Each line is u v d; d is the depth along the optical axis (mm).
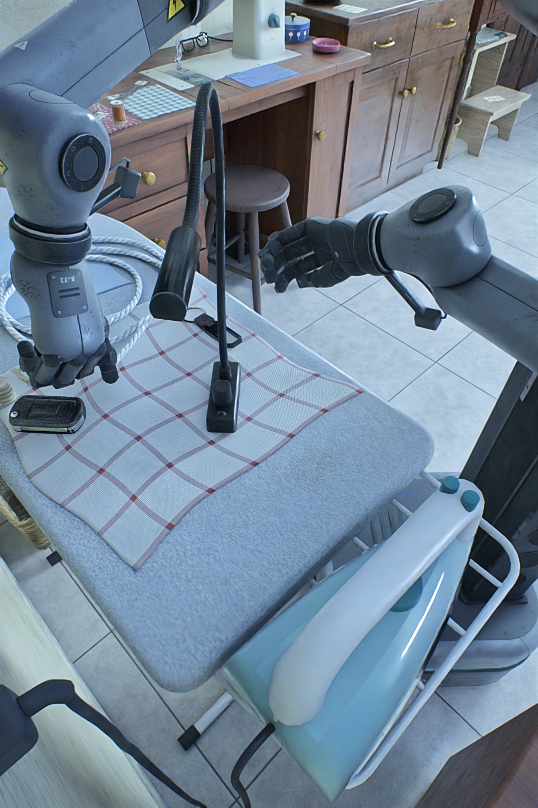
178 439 552
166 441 550
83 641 1234
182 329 667
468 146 3001
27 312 683
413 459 540
